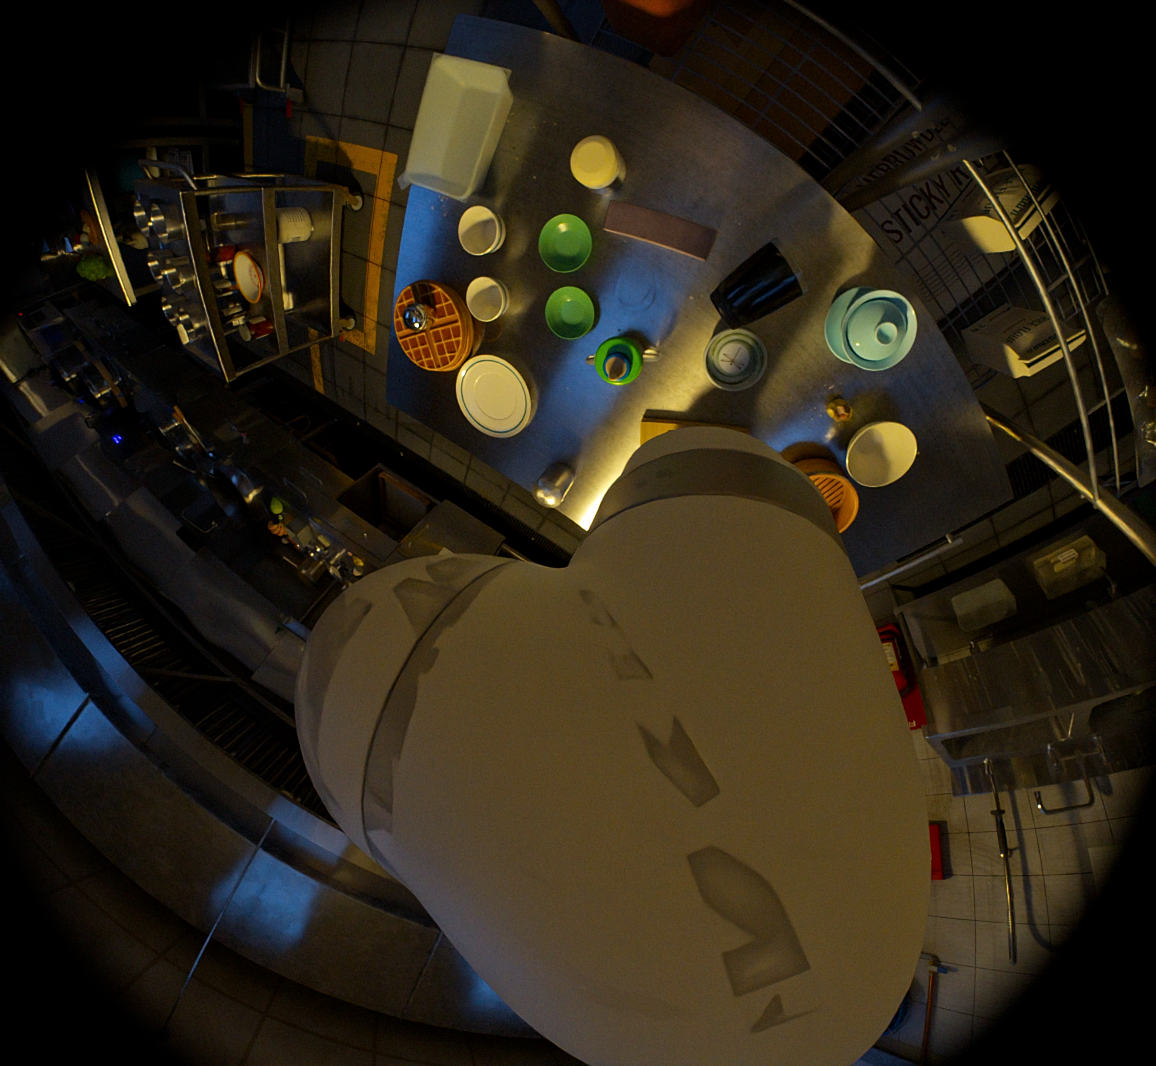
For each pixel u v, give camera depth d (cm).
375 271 103.3
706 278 31.4
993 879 44.2
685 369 42.2
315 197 66.4
